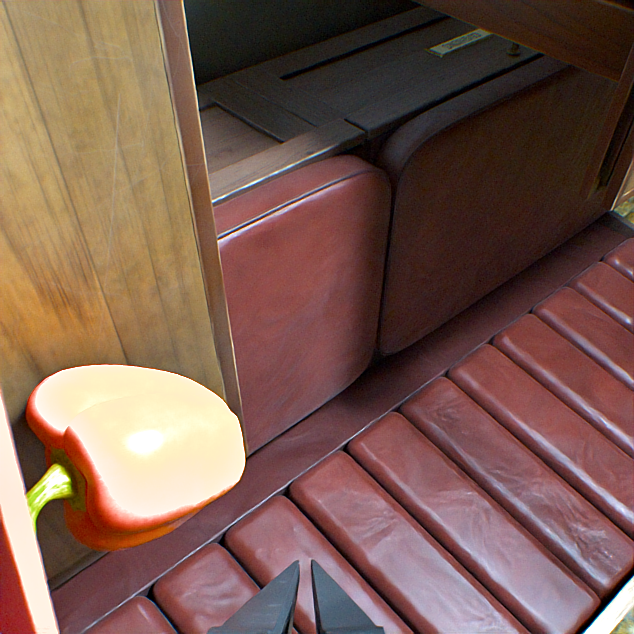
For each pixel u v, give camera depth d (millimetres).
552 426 1109
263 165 743
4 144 194
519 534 992
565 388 1160
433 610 911
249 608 223
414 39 1062
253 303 748
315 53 1005
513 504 1029
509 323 1261
